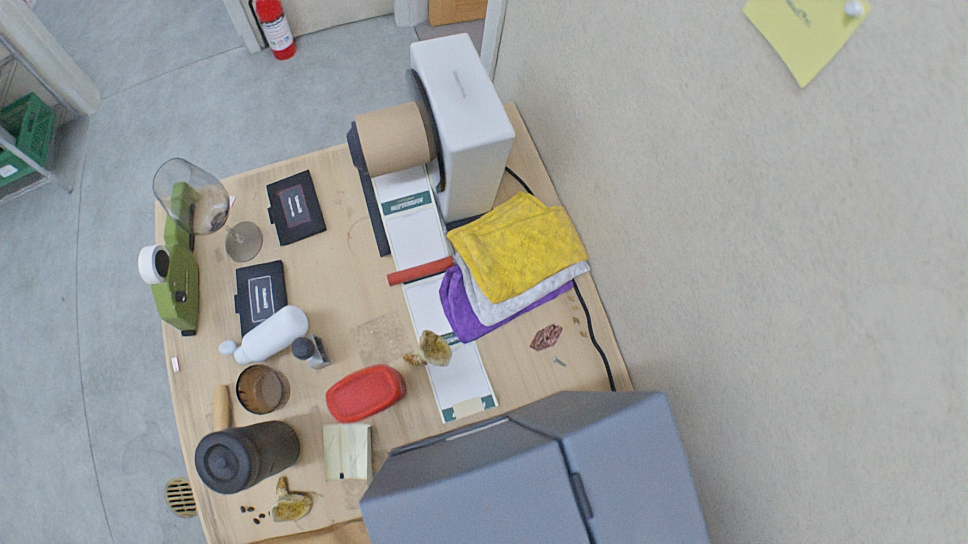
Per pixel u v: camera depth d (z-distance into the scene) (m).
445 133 0.462
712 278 0.368
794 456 0.269
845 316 0.216
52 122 1.428
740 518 0.345
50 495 0.980
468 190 0.562
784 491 0.278
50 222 1.427
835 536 0.205
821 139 0.216
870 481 0.180
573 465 0.276
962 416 0.112
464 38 0.519
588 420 0.305
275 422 0.499
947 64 0.112
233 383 0.559
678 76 0.346
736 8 0.254
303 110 1.658
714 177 0.337
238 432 0.382
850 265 0.208
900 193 0.162
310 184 0.673
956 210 0.124
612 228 0.551
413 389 0.570
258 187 0.684
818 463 0.239
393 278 0.586
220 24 1.870
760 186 0.284
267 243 0.647
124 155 1.564
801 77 0.214
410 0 1.711
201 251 0.637
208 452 0.355
